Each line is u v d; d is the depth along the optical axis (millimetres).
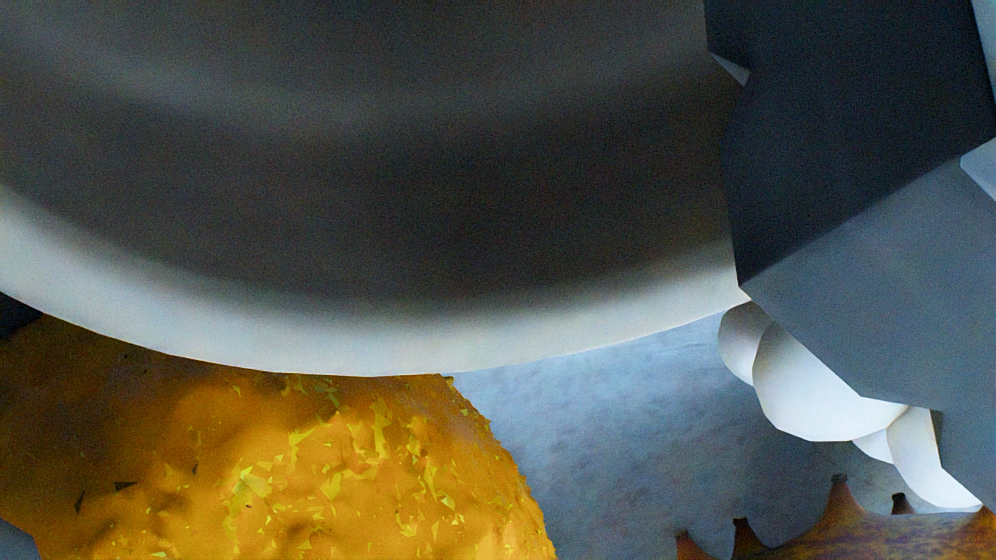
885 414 260
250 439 240
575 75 184
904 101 76
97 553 235
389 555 242
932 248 76
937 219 75
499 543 249
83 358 253
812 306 77
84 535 236
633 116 183
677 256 174
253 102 175
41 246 150
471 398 320
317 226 169
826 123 78
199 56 174
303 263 165
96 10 170
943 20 77
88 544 235
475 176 177
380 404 250
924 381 80
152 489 237
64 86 164
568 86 184
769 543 361
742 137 81
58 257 150
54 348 256
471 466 254
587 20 186
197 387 243
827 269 76
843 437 264
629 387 330
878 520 334
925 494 265
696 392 335
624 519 346
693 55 185
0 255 148
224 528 237
